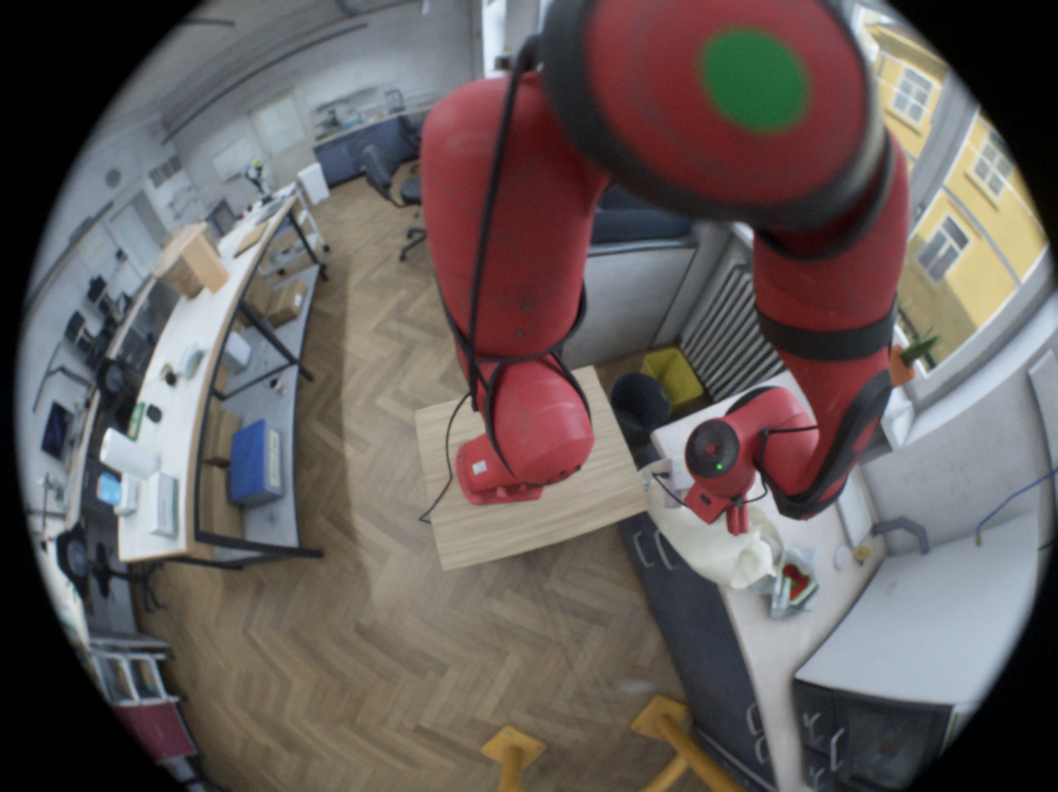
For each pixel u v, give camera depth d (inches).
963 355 10.75
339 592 42.38
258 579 39.92
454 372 65.29
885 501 20.37
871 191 2.06
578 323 9.26
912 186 9.72
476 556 21.91
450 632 41.44
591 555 48.94
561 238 5.71
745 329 42.86
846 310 4.12
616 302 50.00
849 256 3.25
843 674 9.14
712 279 51.87
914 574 10.93
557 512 23.82
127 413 32.89
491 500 23.76
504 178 4.27
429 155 4.18
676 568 29.19
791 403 11.19
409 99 111.68
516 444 11.17
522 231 5.22
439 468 25.14
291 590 40.59
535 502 24.15
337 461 54.61
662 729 28.51
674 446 25.44
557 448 10.81
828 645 13.90
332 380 63.67
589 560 48.53
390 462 55.34
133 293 41.61
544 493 24.52
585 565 48.11
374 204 108.53
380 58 76.98
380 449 56.46
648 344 67.71
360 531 48.54
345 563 45.27
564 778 26.29
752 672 15.48
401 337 69.77
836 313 4.36
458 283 6.58
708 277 51.82
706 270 49.61
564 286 7.09
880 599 13.04
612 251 38.91
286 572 42.20
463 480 24.41
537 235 5.39
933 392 16.96
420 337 69.78
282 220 51.40
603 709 34.81
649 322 59.35
